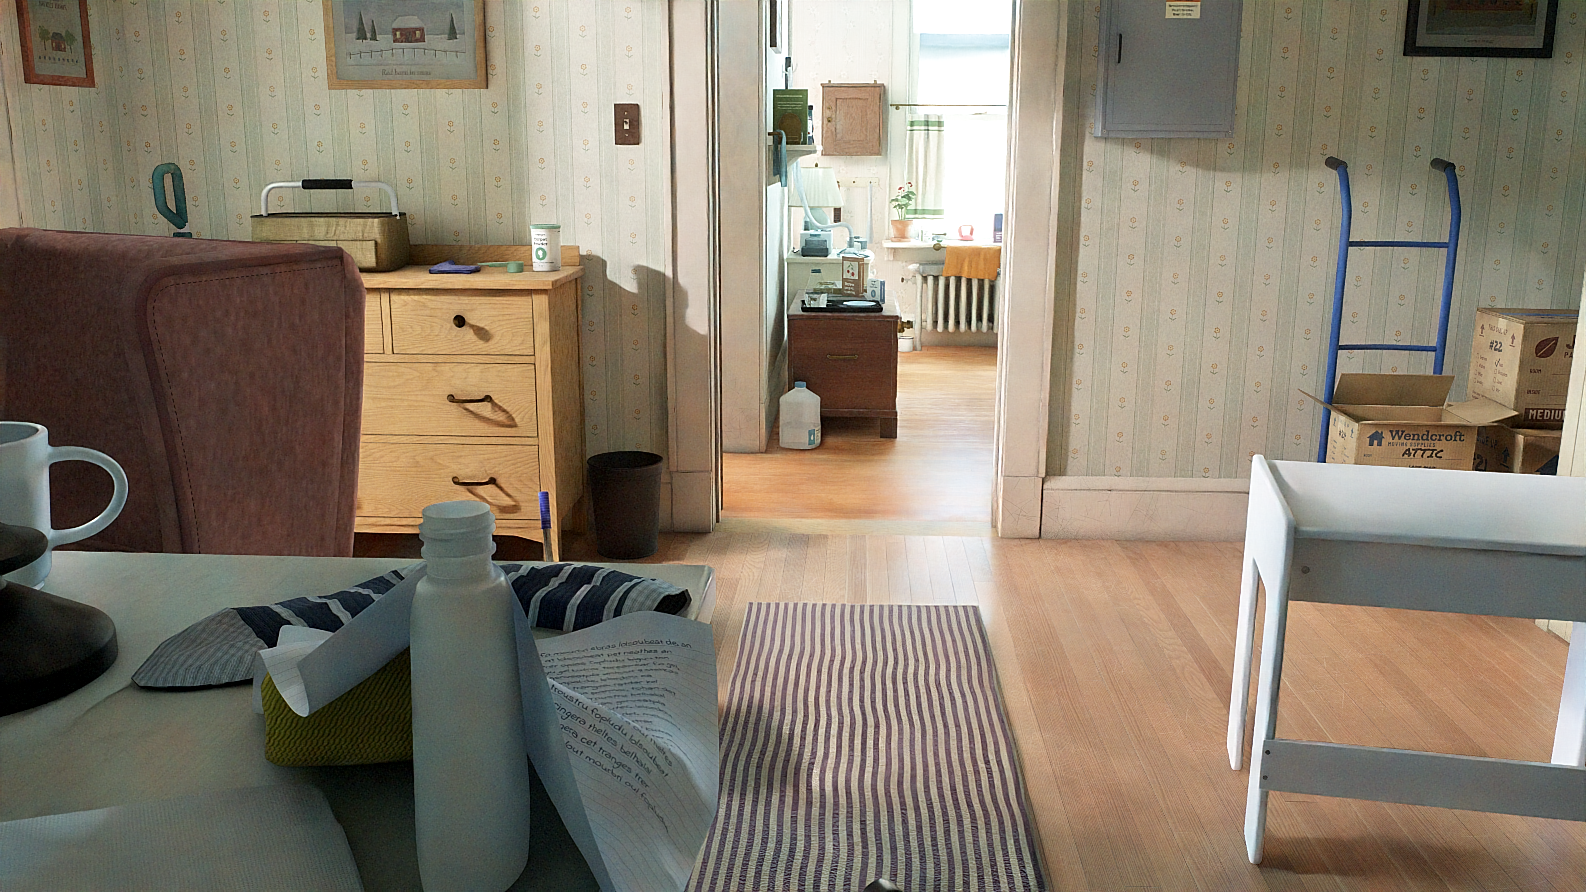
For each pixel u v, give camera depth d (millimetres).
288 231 3445
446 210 3700
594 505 3612
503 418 3396
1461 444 3243
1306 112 3525
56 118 3321
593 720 528
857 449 4950
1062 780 2350
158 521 1410
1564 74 3468
